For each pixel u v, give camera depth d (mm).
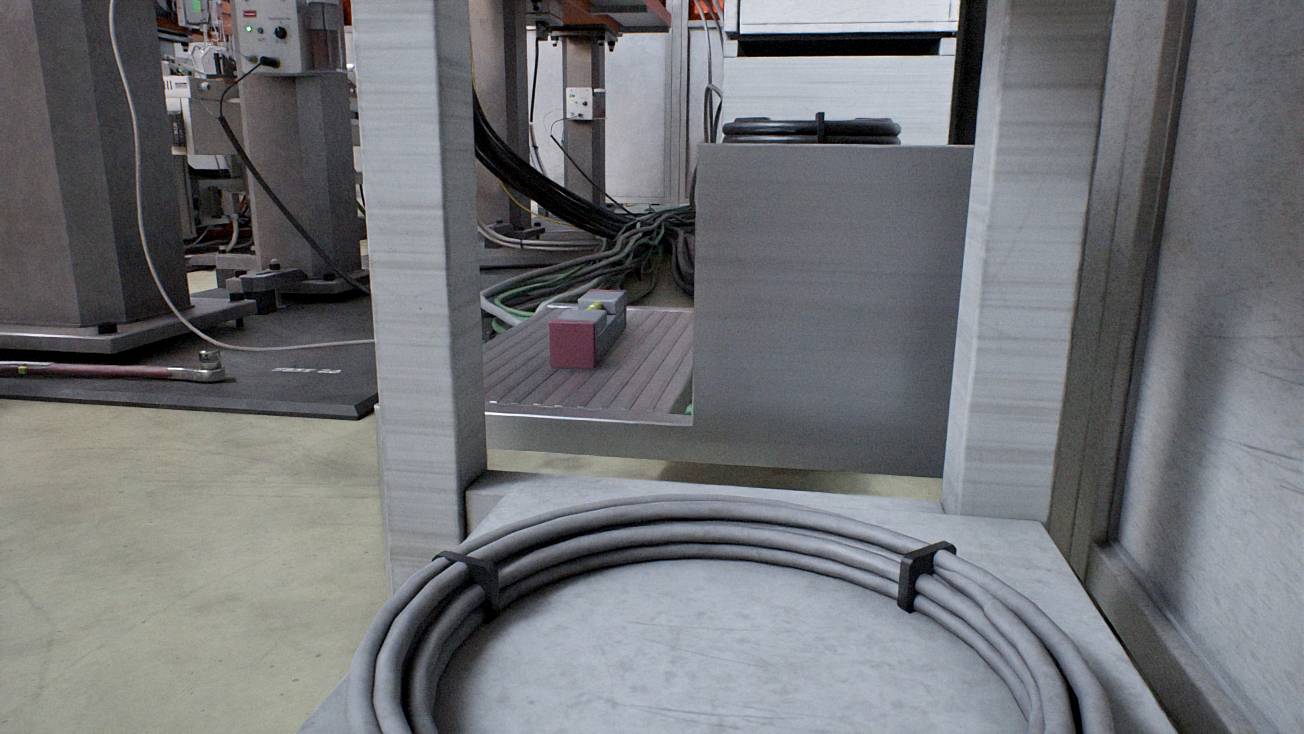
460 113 499
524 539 387
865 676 328
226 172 3800
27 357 1590
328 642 710
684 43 5873
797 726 299
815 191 581
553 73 6081
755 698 314
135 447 1173
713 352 619
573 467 1114
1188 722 505
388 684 277
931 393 600
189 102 2880
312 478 1068
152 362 1562
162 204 1700
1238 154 515
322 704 308
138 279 1647
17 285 1584
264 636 718
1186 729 507
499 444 664
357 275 2291
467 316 525
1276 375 463
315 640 713
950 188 567
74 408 1348
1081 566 698
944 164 564
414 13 463
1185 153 586
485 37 3504
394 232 494
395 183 487
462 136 504
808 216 586
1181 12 587
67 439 1203
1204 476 537
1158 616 569
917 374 599
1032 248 440
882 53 1321
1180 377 577
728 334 614
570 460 1139
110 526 926
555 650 343
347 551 873
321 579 815
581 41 4897
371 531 920
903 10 1144
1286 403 452
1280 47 474
